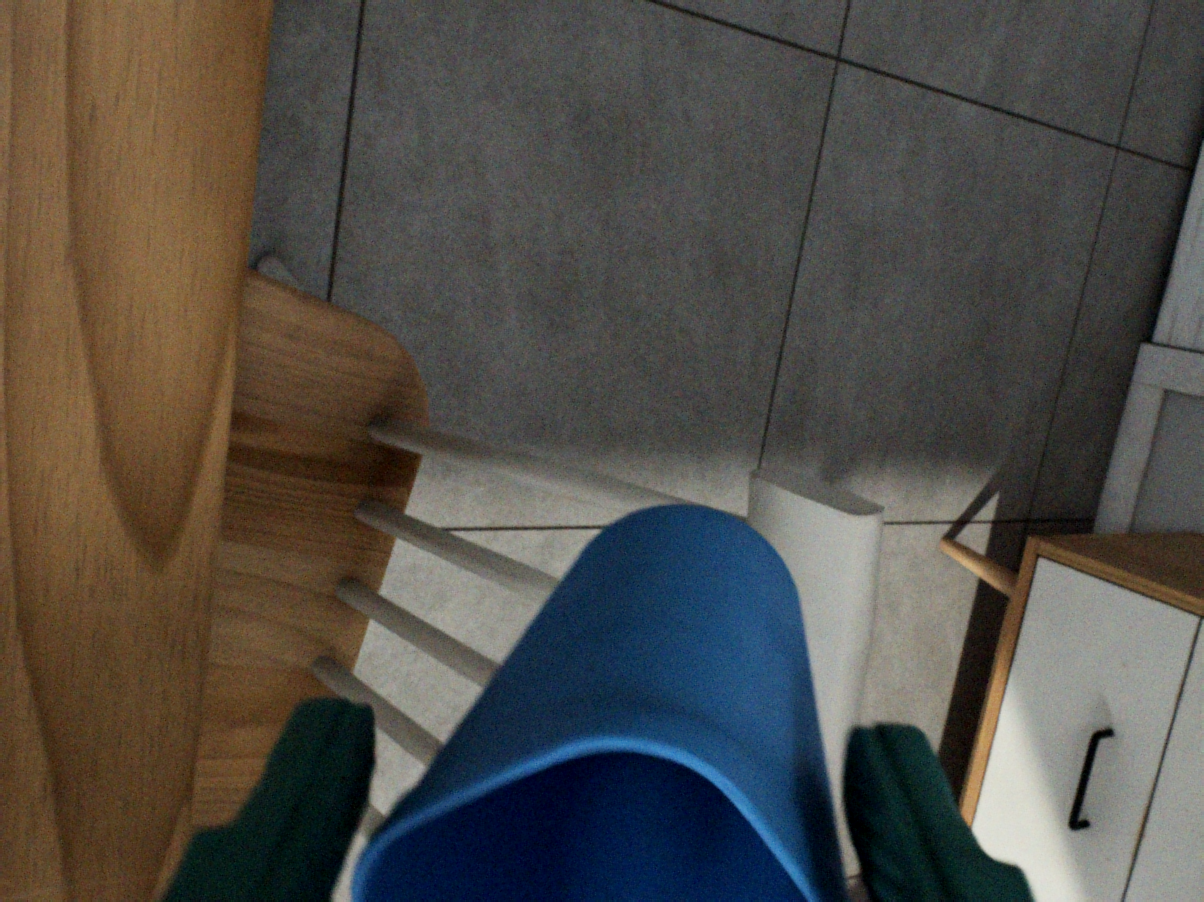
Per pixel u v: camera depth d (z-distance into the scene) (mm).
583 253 1264
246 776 702
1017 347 1727
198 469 339
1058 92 1633
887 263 1530
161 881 365
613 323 1310
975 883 136
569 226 1246
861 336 1537
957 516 1750
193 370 331
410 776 1312
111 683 340
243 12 314
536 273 1238
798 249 1436
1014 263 1674
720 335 1402
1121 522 1923
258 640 684
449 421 1225
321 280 1109
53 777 338
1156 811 1412
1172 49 1754
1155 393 1880
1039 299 1727
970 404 1700
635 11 1224
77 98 297
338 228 1106
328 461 680
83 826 347
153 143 310
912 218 1534
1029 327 1731
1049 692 1539
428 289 1173
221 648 673
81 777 343
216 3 310
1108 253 1794
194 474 339
